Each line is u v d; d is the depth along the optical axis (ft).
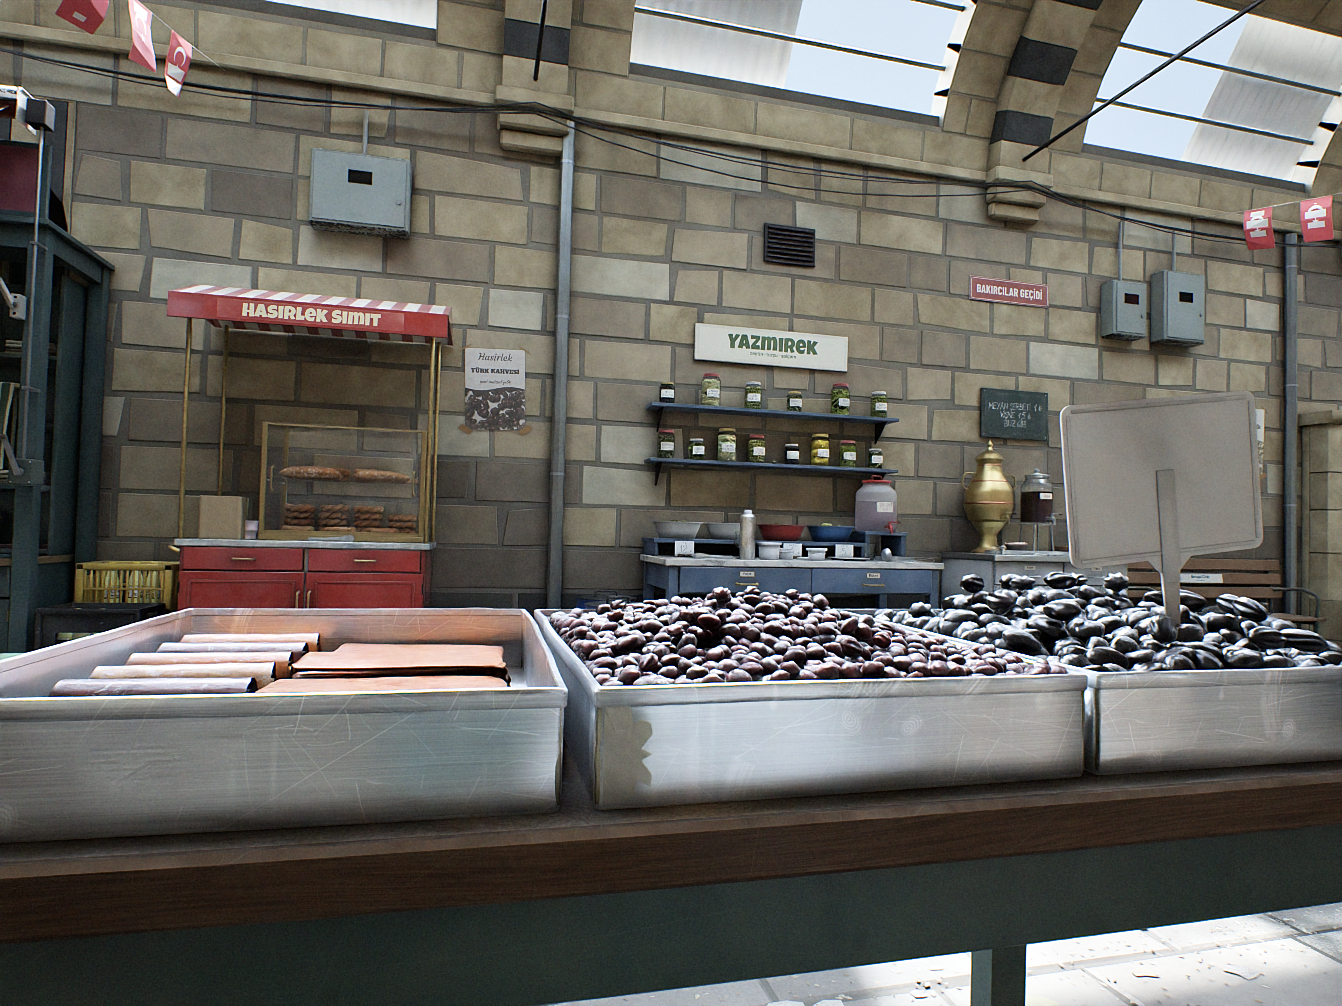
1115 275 18.360
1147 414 2.158
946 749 1.644
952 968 5.654
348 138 14.228
